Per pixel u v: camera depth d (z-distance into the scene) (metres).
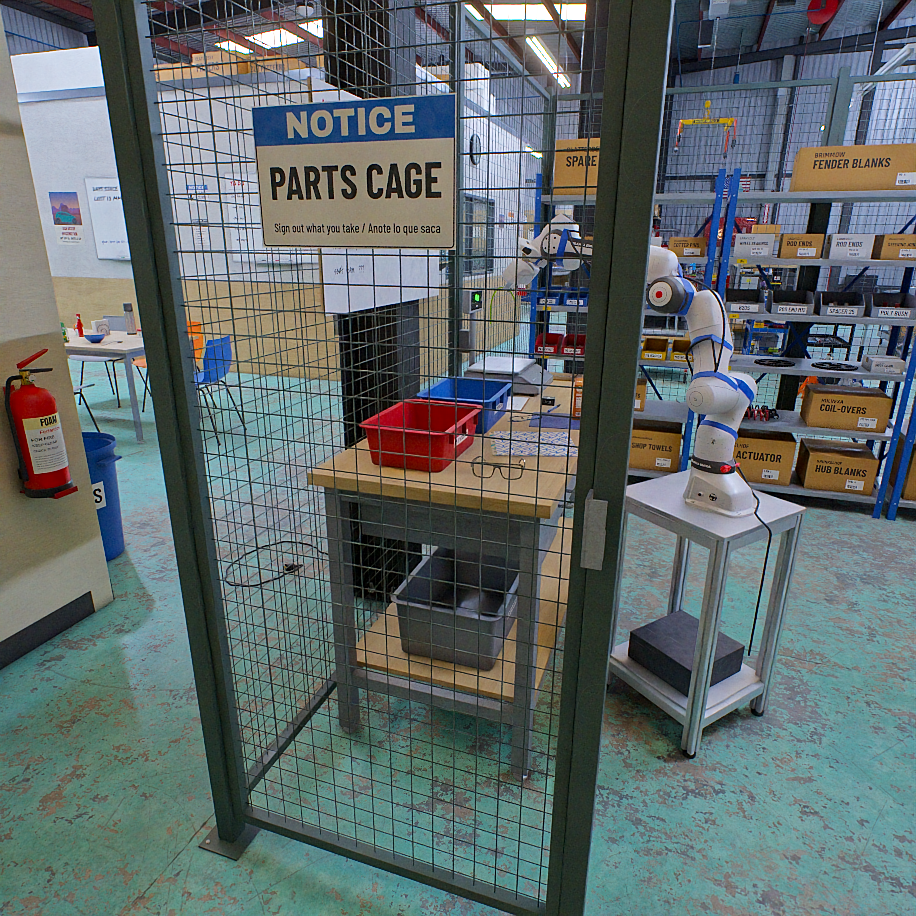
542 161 4.133
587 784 1.230
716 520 1.815
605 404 0.995
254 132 1.056
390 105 0.971
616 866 1.619
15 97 2.156
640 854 1.651
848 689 2.277
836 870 1.614
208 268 7.371
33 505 2.385
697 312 1.825
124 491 4.011
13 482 2.302
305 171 1.048
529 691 1.763
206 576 1.411
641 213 0.896
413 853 1.485
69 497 2.526
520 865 1.619
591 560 1.029
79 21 13.635
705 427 1.889
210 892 1.544
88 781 1.858
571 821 1.270
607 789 1.848
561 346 4.216
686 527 1.815
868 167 3.269
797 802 1.811
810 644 2.533
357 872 1.597
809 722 2.117
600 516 1.001
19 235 2.221
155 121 1.128
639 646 2.147
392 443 1.757
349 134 1.005
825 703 2.206
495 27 14.291
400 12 2.132
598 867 1.616
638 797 1.822
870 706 2.193
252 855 1.638
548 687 2.272
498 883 1.573
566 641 1.160
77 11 12.790
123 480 4.195
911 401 6.583
